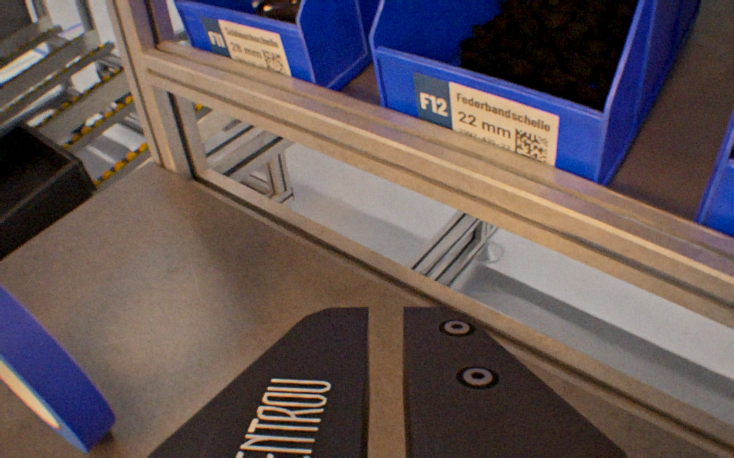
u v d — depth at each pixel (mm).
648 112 352
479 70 382
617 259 275
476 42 393
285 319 391
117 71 1397
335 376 108
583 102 361
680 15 335
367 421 121
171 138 512
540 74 361
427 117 346
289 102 367
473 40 393
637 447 306
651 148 331
